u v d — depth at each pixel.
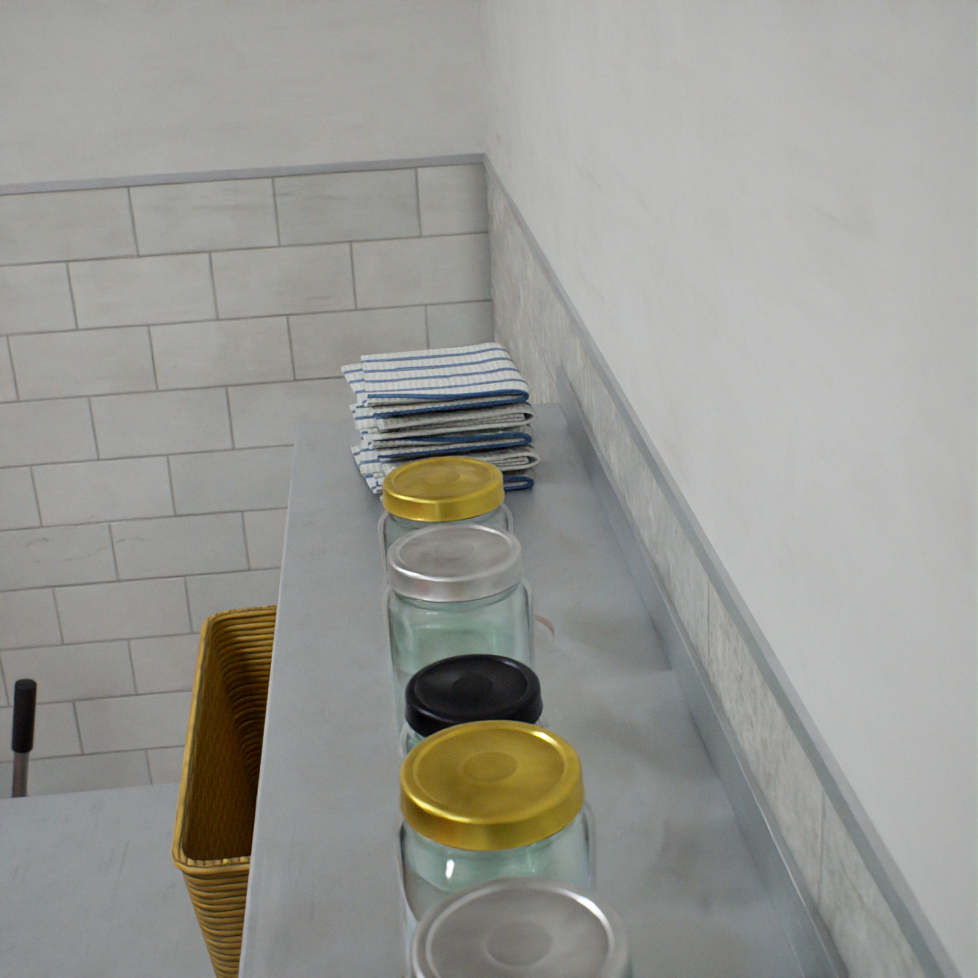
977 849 0.429
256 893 0.686
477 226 2.059
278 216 2.029
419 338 2.112
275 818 0.743
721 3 0.650
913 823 0.484
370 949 0.645
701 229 0.727
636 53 0.861
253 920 0.668
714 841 0.706
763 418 0.636
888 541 0.486
